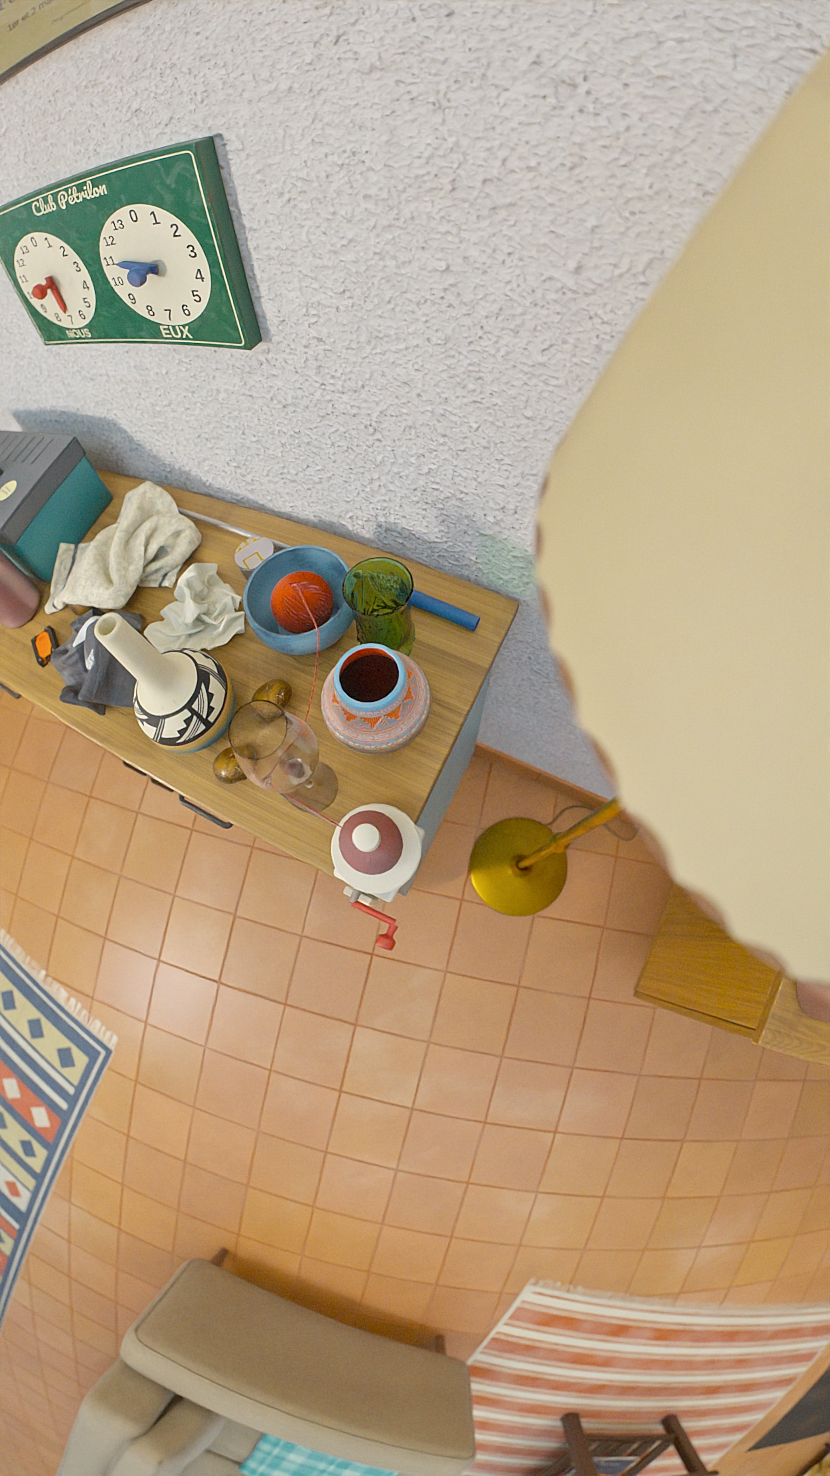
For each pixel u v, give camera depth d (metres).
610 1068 1.307
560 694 1.017
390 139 0.236
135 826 1.498
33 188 0.271
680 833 0.165
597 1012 1.355
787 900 0.140
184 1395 0.514
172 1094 1.271
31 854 1.465
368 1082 1.302
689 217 0.228
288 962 1.395
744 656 0.118
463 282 0.360
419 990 1.377
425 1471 0.452
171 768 0.702
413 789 0.695
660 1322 1.010
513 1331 1.032
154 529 0.760
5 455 0.690
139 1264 1.069
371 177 0.276
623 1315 1.034
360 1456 0.472
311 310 0.438
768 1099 1.251
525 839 1.467
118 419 0.727
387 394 0.524
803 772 0.115
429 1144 1.249
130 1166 1.187
